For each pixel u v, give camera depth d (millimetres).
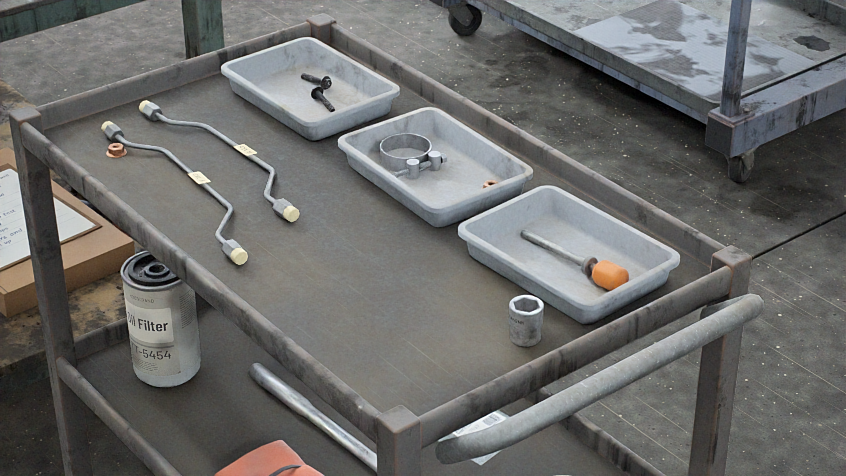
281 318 1692
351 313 1700
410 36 4290
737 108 3485
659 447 2855
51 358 2201
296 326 1680
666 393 2986
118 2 2505
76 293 2840
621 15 4061
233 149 1999
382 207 1882
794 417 2926
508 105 3956
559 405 1494
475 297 1725
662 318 1678
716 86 3728
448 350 1644
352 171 1953
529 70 4118
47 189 2065
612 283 1708
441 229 1841
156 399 2159
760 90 3659
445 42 4258
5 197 3013
